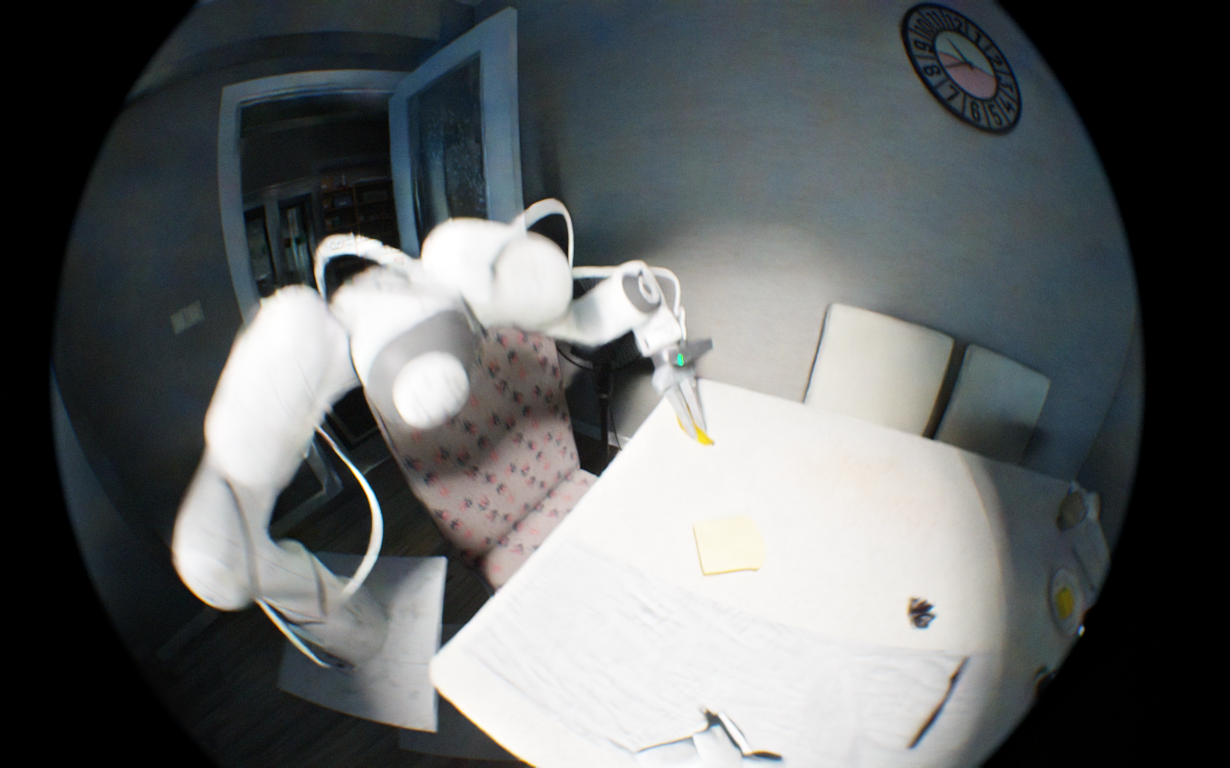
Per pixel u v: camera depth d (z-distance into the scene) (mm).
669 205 1072
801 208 833
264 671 420
